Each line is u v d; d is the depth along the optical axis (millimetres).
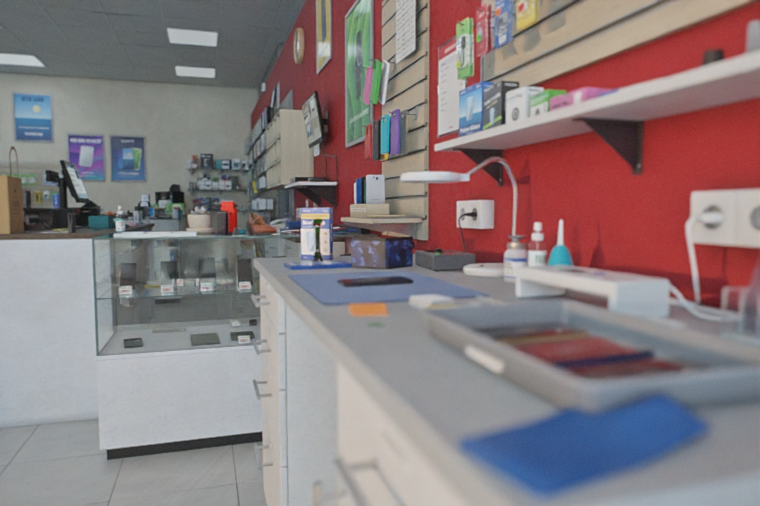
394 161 2413
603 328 708
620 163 1131
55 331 2778
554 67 1303
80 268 2791
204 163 9337
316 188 3566
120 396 2358
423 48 2068
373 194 2311
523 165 1475
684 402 442
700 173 950
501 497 315
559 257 1123
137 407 2381
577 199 1265
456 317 733
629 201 1110
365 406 656
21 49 7433
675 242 1003
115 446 2366
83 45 7253
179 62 8091
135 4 5815
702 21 931
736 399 460
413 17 2073
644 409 399
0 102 8647
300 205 4945
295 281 1254
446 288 1140
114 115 9132
